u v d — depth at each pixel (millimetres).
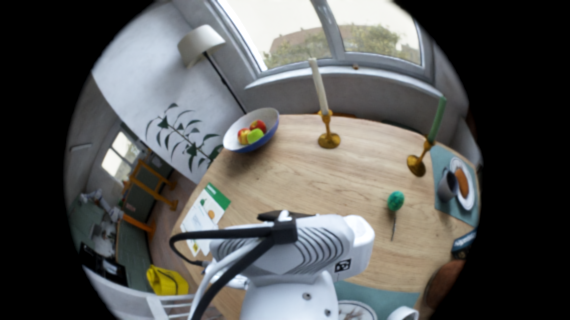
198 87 911
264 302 53
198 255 382
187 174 1087
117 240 936
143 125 628
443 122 259
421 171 212
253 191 441
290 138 510
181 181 2375
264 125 543
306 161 419
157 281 868
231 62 888
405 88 385
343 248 55
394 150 296
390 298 111
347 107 826
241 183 485
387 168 285
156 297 246
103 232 831
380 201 256
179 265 1249
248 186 462
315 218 72
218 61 906
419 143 250
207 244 388
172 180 2678
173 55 557
